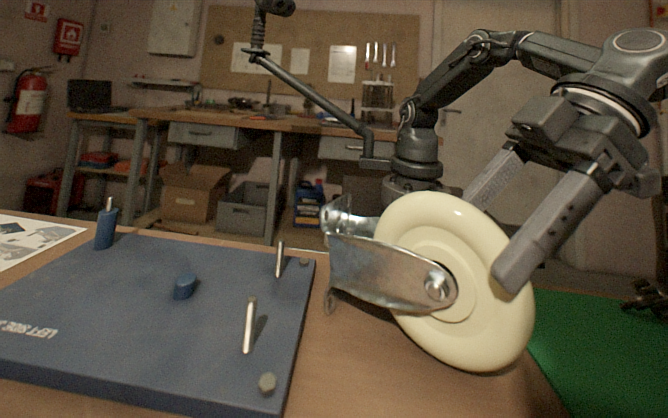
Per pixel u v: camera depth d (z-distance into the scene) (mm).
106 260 279
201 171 1989
